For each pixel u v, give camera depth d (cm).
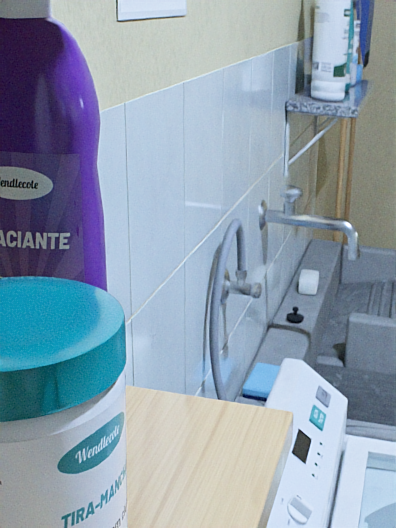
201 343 114.7
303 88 187.8
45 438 27.4
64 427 27.8
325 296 196.0
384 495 113.8
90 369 28.1
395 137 314.5
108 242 74.7
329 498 102.1
